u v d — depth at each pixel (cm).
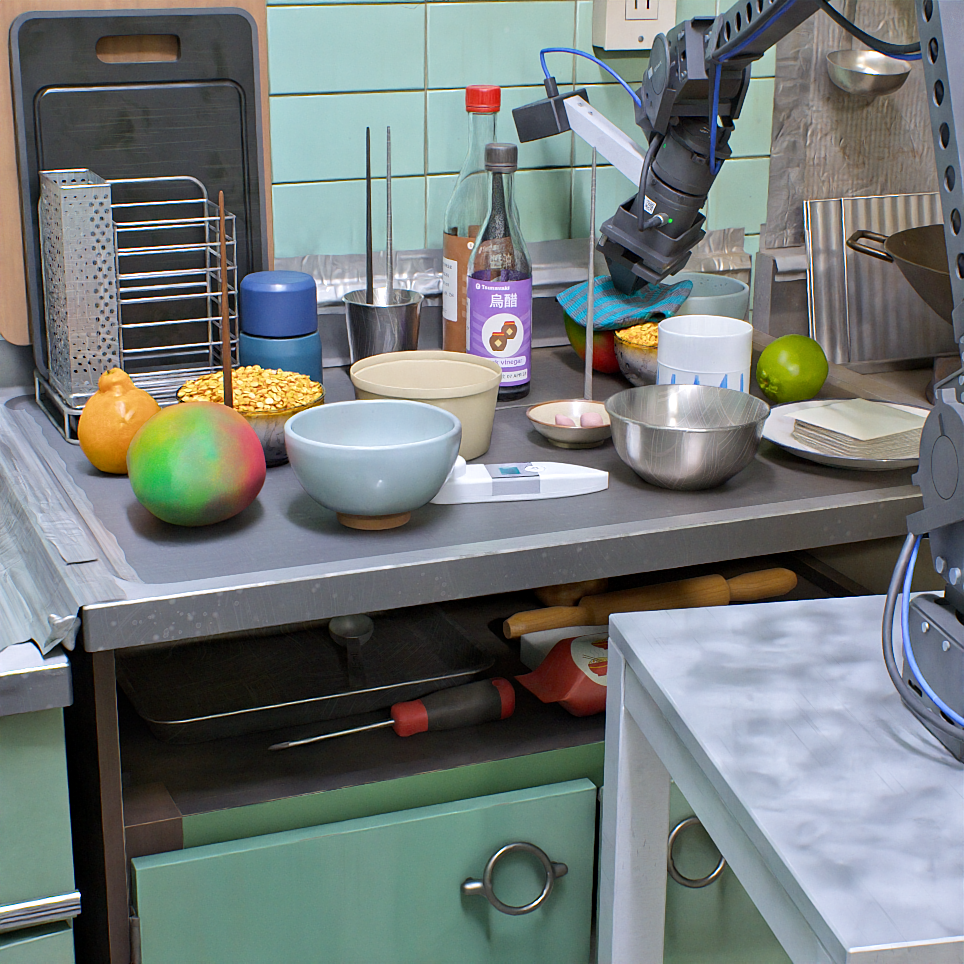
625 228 170.0
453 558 130.4
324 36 172.0
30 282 160.6
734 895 152.8
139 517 138.9
